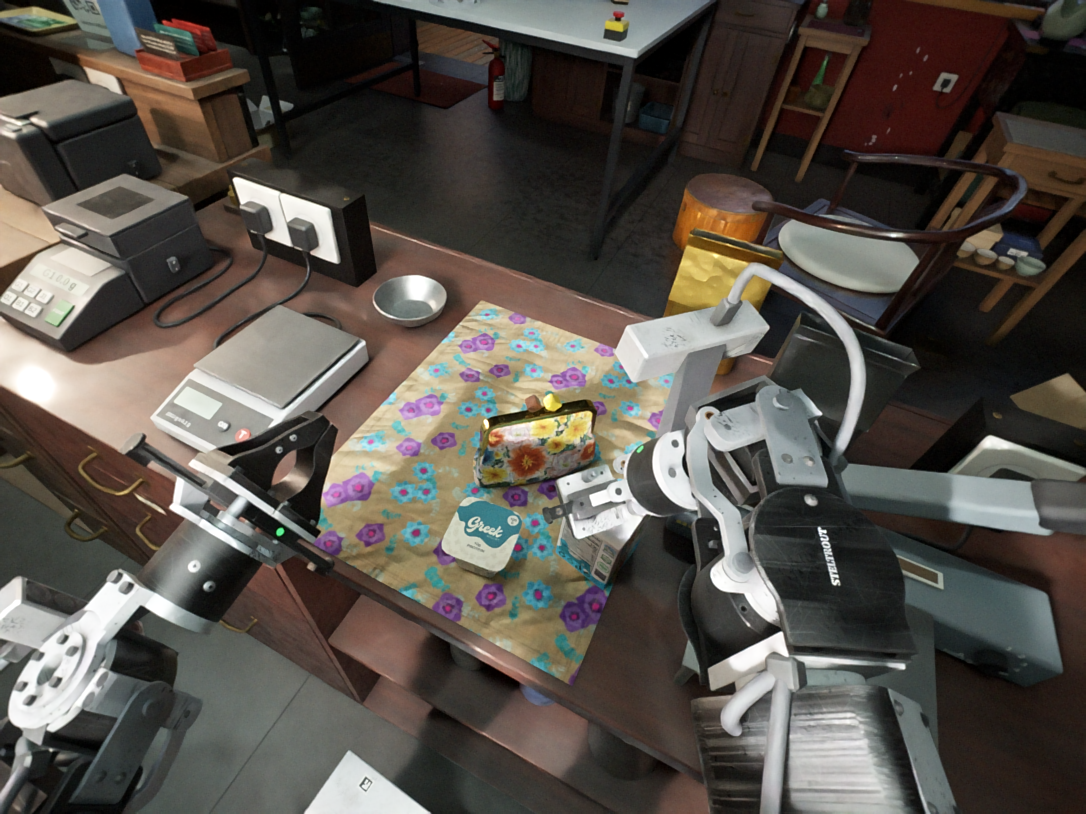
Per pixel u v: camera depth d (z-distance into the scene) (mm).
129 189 755
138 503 797
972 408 566
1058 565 578
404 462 608
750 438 269
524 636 488
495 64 3505
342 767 733
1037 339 2317
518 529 503
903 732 189
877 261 1840
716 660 272
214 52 911
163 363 688
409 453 617
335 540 539
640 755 749
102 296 697
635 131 3403
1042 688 490
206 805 1065
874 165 3325
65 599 347
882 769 180
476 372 715
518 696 816
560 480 403
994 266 2117
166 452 597
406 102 3675
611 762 751
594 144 3410
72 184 820
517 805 1099
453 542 489
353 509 564
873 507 454
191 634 1277
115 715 282
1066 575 570
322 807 702
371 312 786
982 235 2118
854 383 272
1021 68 2361
